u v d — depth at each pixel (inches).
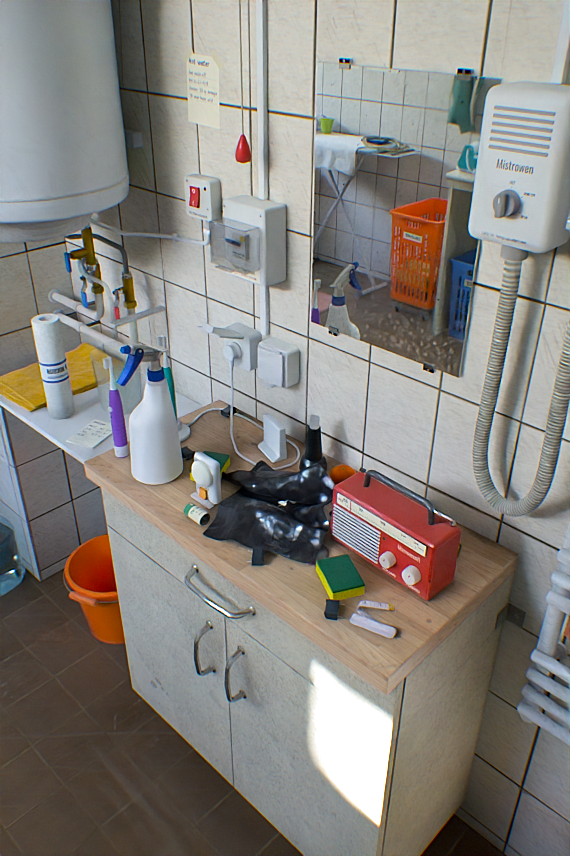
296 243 54.99
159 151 62.29
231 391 63.71
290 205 53.95
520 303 43.82
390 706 44.66
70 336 83.90
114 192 59.22
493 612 51.60
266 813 63.88
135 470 57.52
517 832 62.63
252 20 50.06
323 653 47.76
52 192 55.10
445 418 51.16
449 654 48.01
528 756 58.12
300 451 61.84
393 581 48.46
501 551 51.06
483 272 44.78
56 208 55.80
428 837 61.63
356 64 45.60
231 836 66.35
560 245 40.74
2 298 76.23
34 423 69.02
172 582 59.84
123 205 69.03
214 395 70.16
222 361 67.18
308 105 49.37
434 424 52.13
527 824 61.31
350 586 46.73
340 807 53.97
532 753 57.74
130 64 60.74
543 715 50.67
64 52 51.52
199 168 59.59
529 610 52.34
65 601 91.35
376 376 54.33
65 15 50.66
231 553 50.78
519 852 63.45
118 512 62.17
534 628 52.64
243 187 56.72
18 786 70.40
